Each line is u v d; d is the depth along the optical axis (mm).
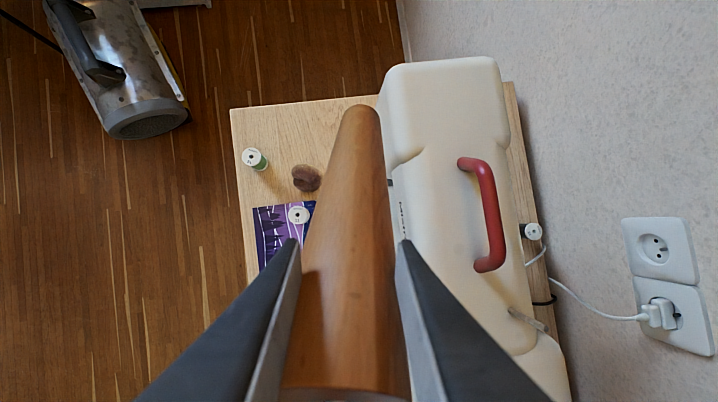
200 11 1294
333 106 554
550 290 608
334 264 110
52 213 1183
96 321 1166
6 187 1176
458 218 263
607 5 417
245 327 69
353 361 87
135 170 1221
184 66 1270
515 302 262
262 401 61
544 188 587
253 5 1316
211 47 1286
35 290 1157
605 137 445
